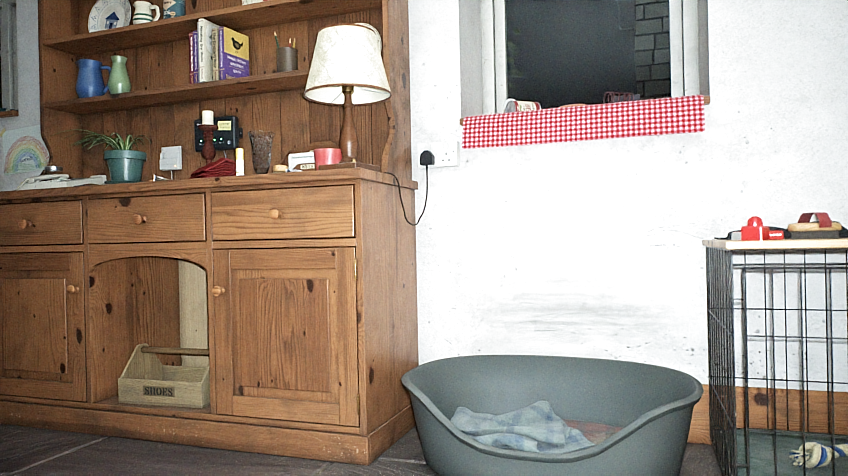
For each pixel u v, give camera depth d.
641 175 1.973
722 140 1.893
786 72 1.832
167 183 1.984
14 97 3.394
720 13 1.891
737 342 1.884
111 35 2.461
